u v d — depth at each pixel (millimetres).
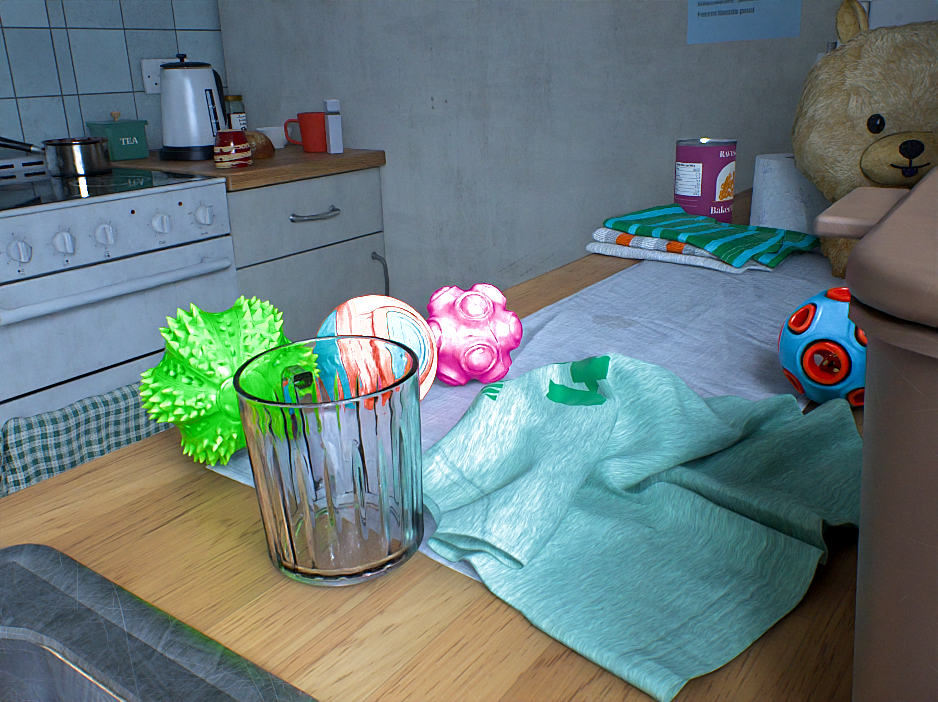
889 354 171
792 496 390
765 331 672
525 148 1877
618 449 436
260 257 1870
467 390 569
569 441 411
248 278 1852
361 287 2161
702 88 1609
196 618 343
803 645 319
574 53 1743
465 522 369
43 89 1973
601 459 418
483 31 1855
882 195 253
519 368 607
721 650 314
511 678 306
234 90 2382
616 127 1735
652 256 902
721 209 1037
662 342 653
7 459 1412
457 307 544
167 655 318
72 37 2007
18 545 392
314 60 2172
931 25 751
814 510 380
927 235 184
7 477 1419
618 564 366
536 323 708
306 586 362
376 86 2076
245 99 2366
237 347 436
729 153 1020
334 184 2018
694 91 1619
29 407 1473
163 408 431
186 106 1959
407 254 2174
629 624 328
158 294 1647
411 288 2199
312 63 2179
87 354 1546
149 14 2158
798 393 550
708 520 385
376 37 2033
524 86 1834
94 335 1551
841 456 458
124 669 312
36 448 1433
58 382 1546
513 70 1838
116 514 424
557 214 1877
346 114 2160
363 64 2081
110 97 2111
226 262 1694
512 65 1836
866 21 782
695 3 1571
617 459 412
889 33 748
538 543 364
